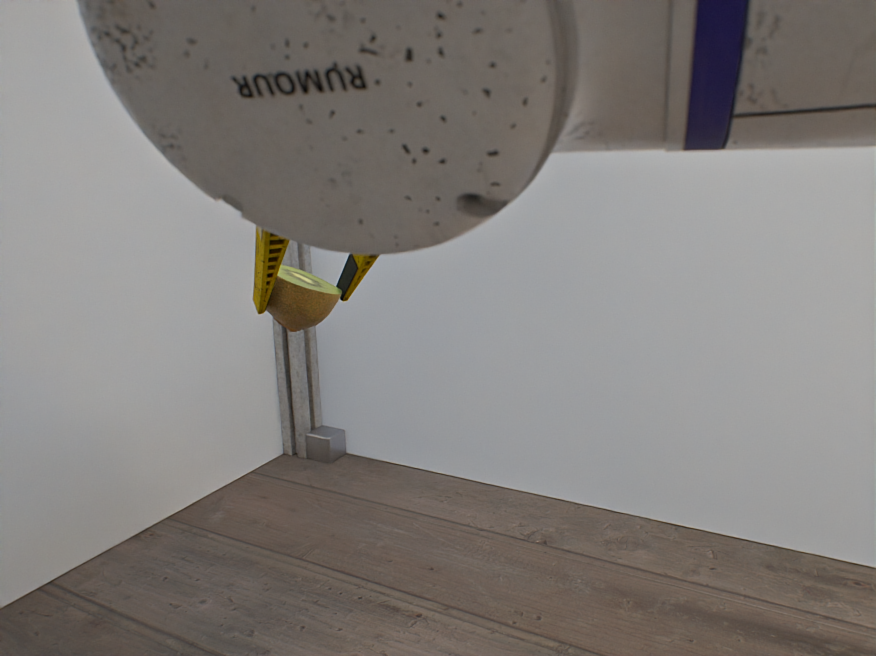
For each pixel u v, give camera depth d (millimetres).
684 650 554
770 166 624
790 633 571
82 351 673
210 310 810
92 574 677
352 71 127
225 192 158
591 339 742
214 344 821
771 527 695
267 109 138
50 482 657
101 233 678
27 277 619
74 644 577
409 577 660
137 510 747
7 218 599
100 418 697
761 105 132
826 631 572
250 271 861
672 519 743
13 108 595
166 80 139
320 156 144
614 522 751
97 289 680
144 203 718
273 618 605
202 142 149
